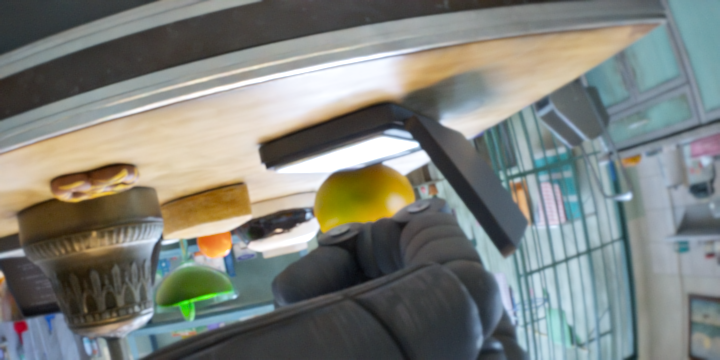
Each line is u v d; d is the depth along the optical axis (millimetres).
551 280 3625
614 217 2580
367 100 207
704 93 1118
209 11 155
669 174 1740
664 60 1308
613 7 147
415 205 94
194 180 323
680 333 1895
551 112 1940
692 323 1775
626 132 1683
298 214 611
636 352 2241
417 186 5473
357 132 221
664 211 2021
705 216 1649
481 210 188
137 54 154
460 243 70
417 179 5787
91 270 275
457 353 54
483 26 149
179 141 207
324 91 179
